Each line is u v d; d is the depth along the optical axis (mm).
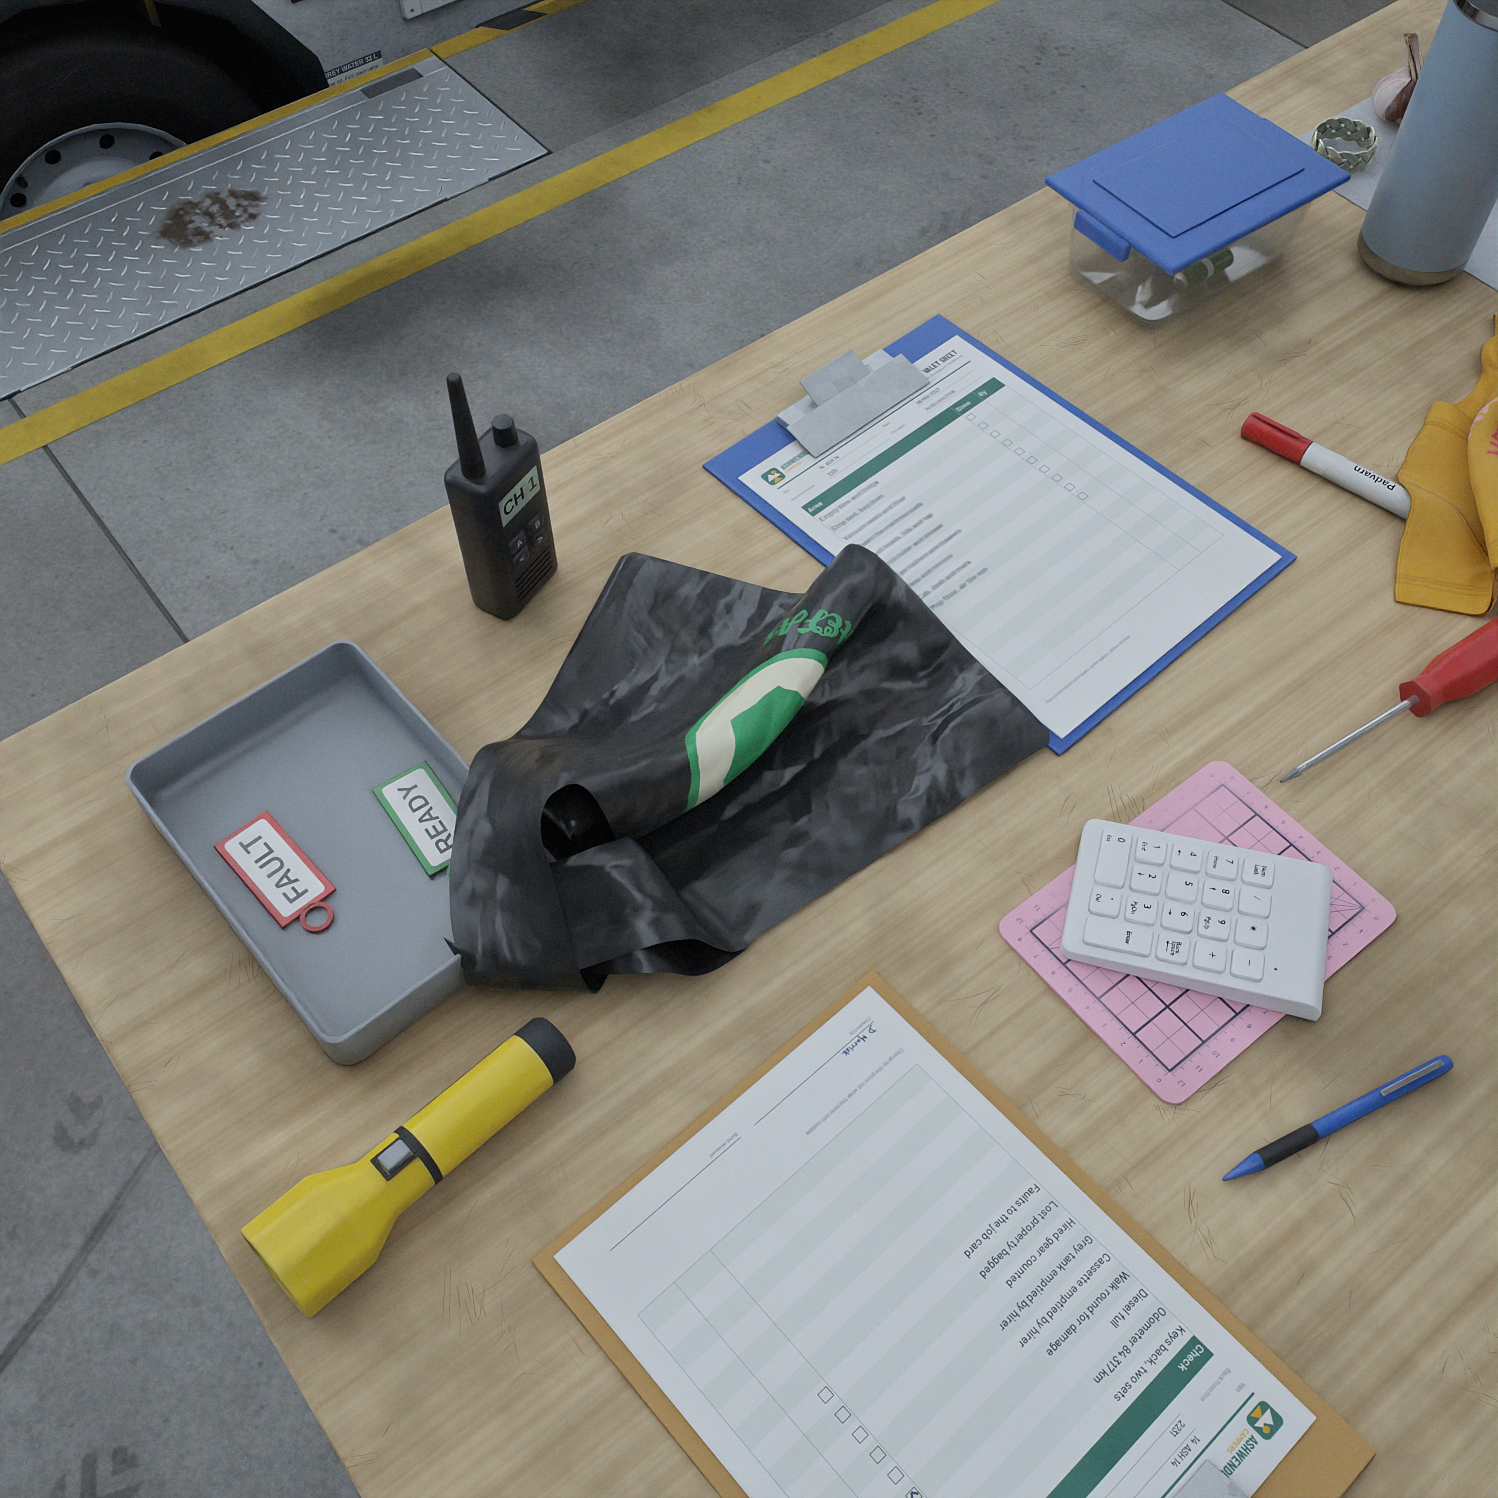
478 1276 721
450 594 961
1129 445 1028
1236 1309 711
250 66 3021
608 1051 786
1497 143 1015
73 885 843
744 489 1007
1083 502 997
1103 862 830
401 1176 713
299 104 2637
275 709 896
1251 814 861
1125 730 898
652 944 772
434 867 842
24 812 871
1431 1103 767
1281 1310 710
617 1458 676
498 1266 724
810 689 857
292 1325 709
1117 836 839
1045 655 925
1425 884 838
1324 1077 775
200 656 934
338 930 823
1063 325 1102
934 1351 697
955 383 1062
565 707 907
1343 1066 778
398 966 811
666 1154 751
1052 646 929
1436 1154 752
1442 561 967
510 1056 749
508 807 795
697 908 827
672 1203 736
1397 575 962
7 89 2452
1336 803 868
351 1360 700
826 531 984
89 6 2579
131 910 834
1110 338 1094
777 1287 714
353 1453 678
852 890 838
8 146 2506
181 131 2684
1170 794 869
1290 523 991
